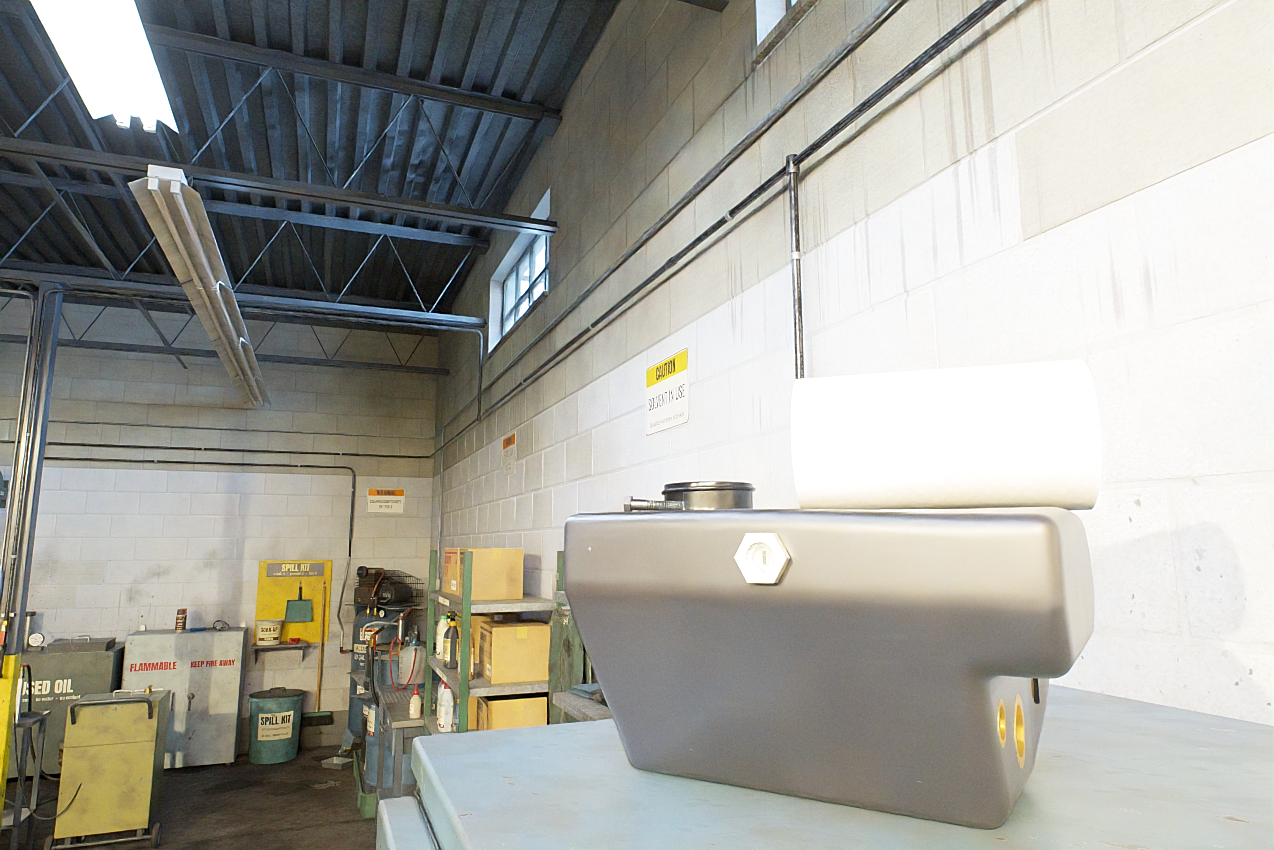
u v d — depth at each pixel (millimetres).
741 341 2173
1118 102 1153
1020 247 1307
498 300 5745
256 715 6864
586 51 3645
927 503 656
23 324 7023
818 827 563
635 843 534
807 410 670
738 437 2160
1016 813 591
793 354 1926
